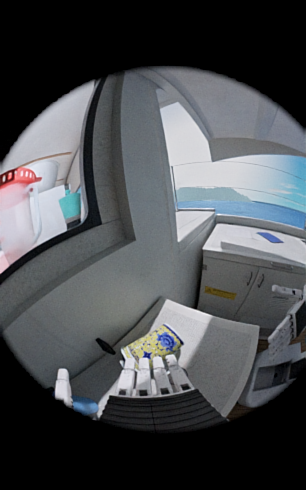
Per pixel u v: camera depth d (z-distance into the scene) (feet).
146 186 0.754
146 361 0.298
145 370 0.235
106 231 0.693
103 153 0.477
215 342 0.590
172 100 0.589
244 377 0.198
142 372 0.218
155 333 0.588
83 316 0.454
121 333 0.731
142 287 0.914
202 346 0.588
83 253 0.567
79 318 0.427
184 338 0.689
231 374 0.277
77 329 0.399
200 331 0.722
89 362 0.390
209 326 0.746
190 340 0.662
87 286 0.493
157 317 0.924
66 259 0.467
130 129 0.434
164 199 0.979
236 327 0.652
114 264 0.648
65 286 0.375
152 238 0.932
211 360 0.452
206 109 0.795
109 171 0.580
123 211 0.727
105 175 0.567
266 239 1.959
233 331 0.625
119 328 0.712
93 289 0.527
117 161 0.542
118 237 0.791
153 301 1.097
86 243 0.578
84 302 0.471
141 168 0.663
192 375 0.369
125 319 0.769
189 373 0.390
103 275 0.584
